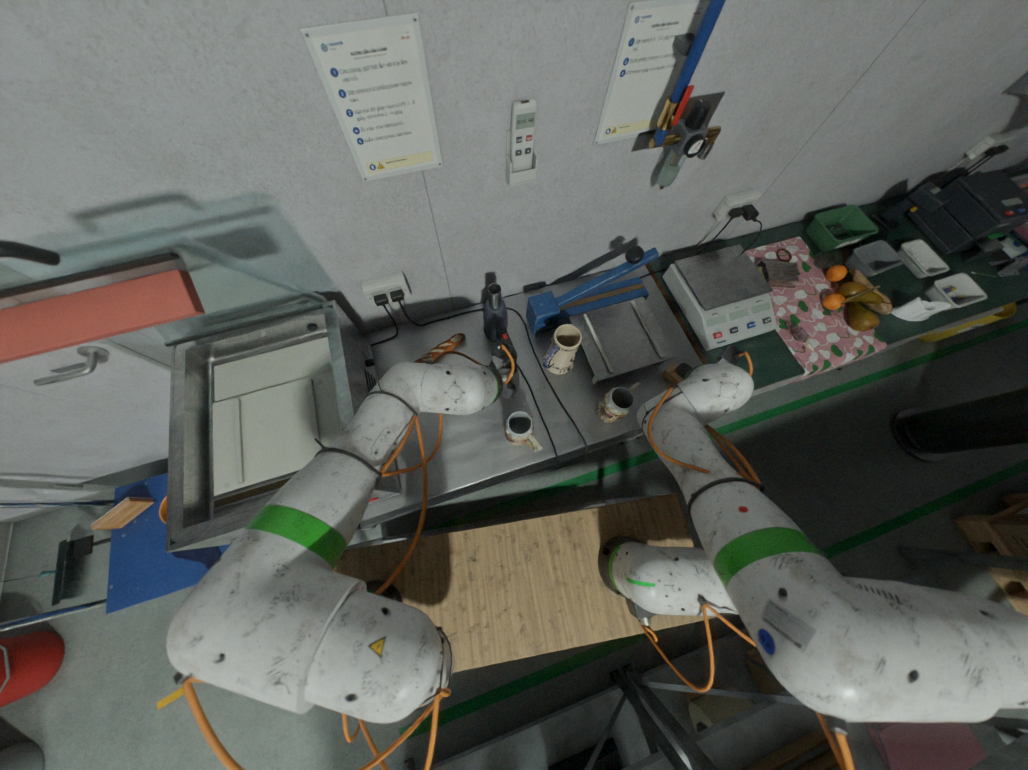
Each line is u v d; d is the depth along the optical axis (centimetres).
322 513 41.9
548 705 140.1
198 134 51.8
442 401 62.8
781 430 186.1
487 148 68.5
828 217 130.0
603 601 87.4
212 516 71.5
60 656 140.2
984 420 153.1
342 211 71.0
